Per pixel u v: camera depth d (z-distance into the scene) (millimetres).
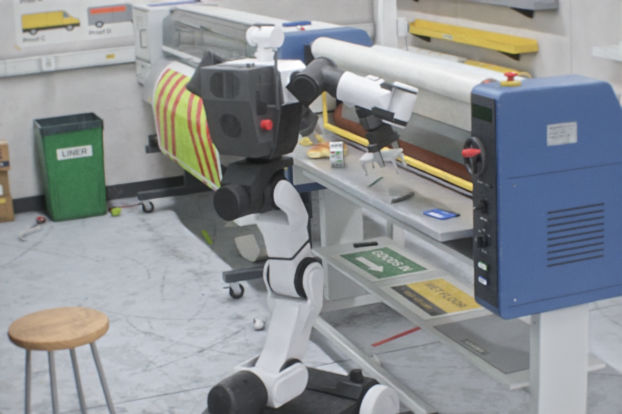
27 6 7332
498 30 6649
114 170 7816
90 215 7420
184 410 4483
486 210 3354
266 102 3678
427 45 7530
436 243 3849
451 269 6046
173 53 6915
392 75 4054
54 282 6126
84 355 5084
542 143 3298
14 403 4588
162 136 6891
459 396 4499
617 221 3463
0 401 4610
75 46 7518
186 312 5585
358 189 4003
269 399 3912
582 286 3469
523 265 3369
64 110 7590
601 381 4555
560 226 3387
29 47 7402
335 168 4332
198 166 6204
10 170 7542
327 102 4940
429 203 3779
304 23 5491
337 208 5138
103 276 6193
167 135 6754
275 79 3645
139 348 5145
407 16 7742
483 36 6820
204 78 3691
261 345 5125
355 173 4239
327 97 4934
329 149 4501
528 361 3766
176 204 7638
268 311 5551
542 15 6183
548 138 3302
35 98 7496
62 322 3662
